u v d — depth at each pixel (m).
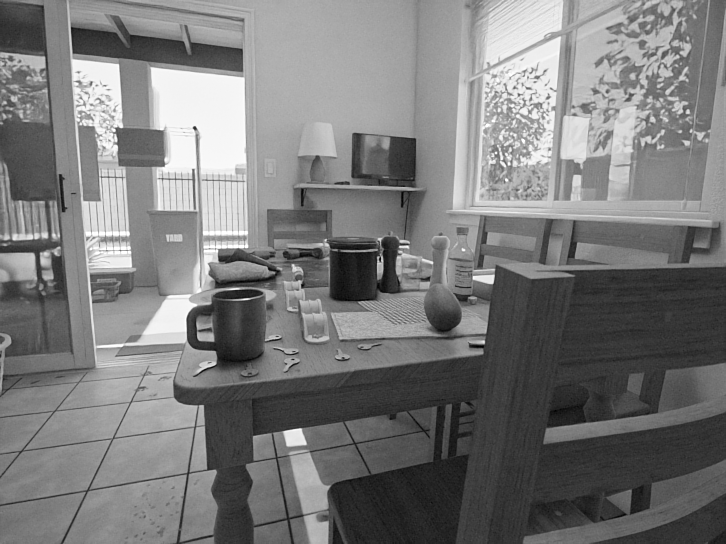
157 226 3.970
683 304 0.279
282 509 1.275
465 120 2.203
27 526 1.175
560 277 0.238
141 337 2.843
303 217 2.490
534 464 0.274
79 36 4.024
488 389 0.273
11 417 1.766
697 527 0.376
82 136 3.521
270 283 1.166
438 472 0.792
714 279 0.283
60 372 2.238
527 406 0.257
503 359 0.257
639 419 0.324
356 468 1.484
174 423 1.758
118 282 4.003
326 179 2.562
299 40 2.385
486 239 1.860
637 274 0.266
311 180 2.383
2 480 1.366
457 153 2.217
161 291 4.103
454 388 0.706
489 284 0.997
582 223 1.340
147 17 2.225
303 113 2.455
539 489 0.295
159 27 3.991
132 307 3.654
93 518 1.215
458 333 0.730
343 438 1.675
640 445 0.311
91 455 1.519
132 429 1.703
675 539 0.363
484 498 0.281
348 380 0.571
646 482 0.318
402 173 2.574
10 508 1.242
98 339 2.795
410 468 0.803
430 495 0.728
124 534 1.160
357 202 2.651
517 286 0.243
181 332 2.972
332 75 2.478
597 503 0.856
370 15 2.499
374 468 1.486
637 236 1.166
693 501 0.381
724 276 0.285
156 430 1.700
